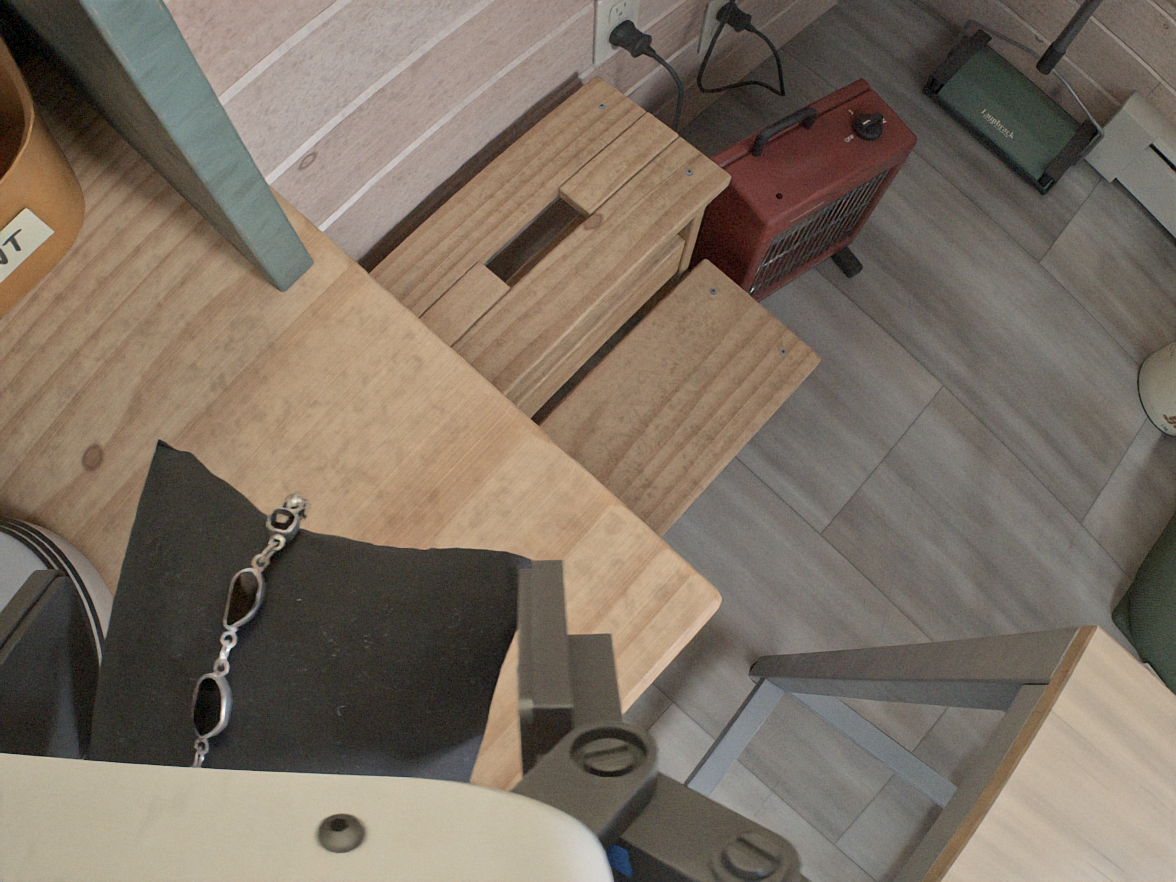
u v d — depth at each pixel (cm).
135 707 13.2
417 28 64.3
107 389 32.8
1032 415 129.5
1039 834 37.8
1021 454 128.5
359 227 82.5
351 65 61.7
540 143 87.6
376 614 13.8
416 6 61.8
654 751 10.9
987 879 37.4
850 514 125.8
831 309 130.3
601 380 104.7
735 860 9.7
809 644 122.8
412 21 63.0
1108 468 129.0
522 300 84.8
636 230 86.5
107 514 32.0
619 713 12.4
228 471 32.5
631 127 88.3
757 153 96.9
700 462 103.8
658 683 121.1
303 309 33.6
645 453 103.6
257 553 13.6
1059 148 130.3
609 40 89.7
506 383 83.5
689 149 88.2
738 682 121.6
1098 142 124.3
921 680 58.2
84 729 14.1
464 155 88.0
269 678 13.1
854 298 130.8
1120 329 132.9
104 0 15.7
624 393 104.6
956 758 121.2
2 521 28.9
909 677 60.6
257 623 13.3
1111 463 129.1
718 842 10.1
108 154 34.4
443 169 86.9
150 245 33.8
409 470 32.8
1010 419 129.2
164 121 20.9
